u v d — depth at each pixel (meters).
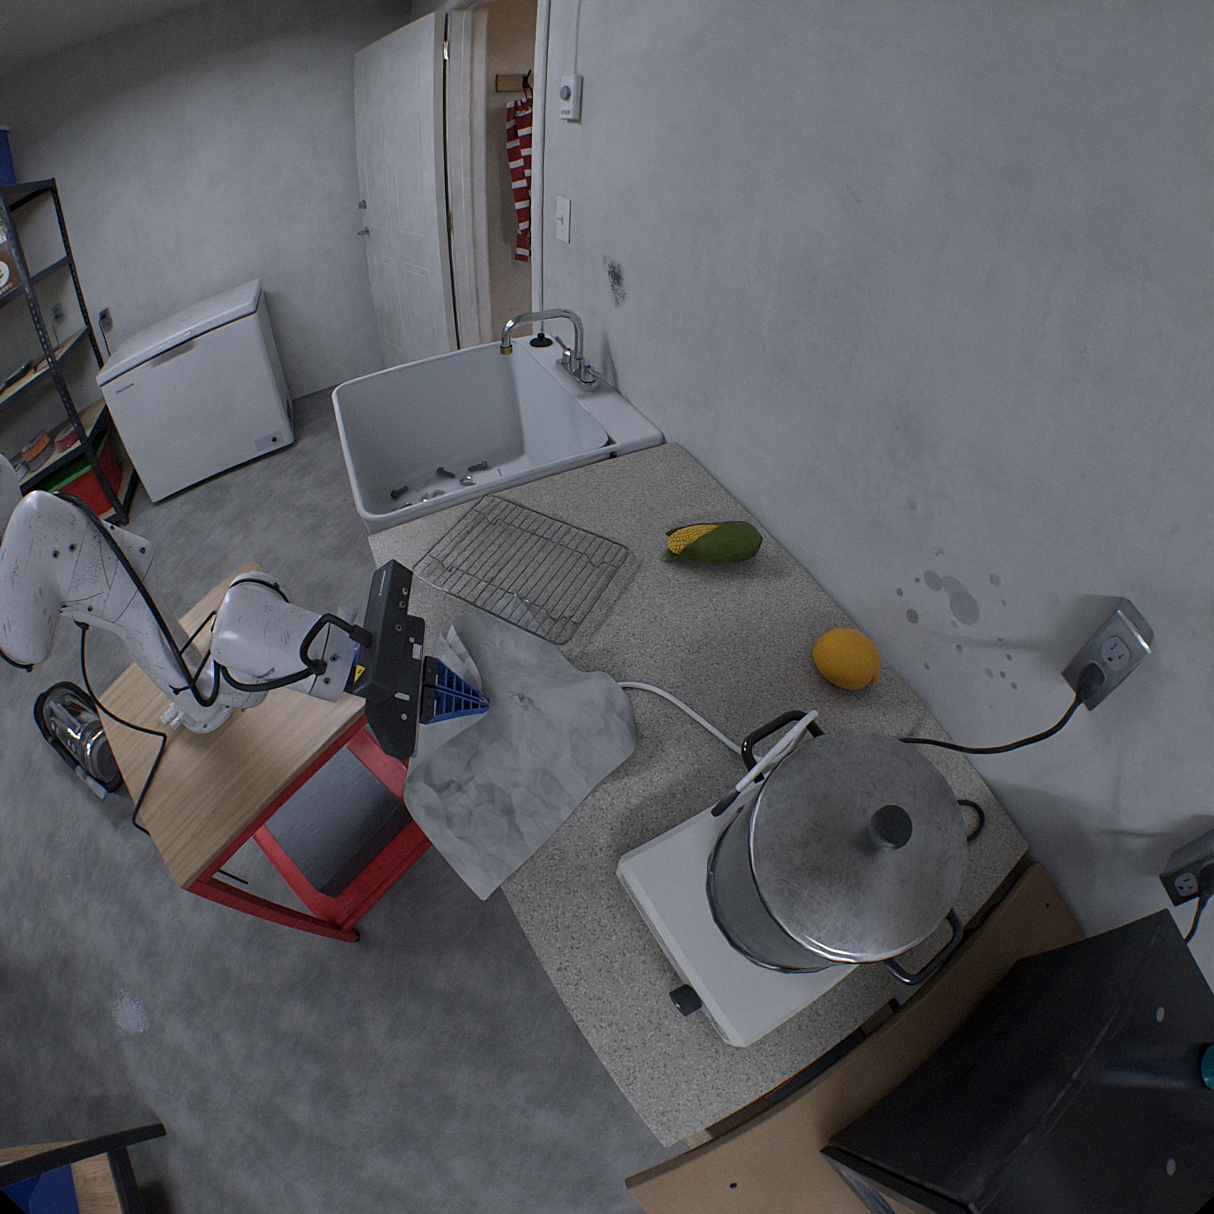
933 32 0.232
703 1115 0.330
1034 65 0.177
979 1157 0.133
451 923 1.163
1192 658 0.279
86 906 0.886
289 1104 0.707
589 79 0.731
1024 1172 0.101
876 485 0.636
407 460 1.419
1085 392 0.334
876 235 0.471
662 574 0.779
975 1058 0.265
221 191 1.620
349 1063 0.849
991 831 0.524
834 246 0.530
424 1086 0.847
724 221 0.667
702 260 0.750
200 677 0.410
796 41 0.372
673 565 0.792
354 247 2.309
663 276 0.853
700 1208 0.244
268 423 2.231
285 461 2.349
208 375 1.871
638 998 0.421
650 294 0.910
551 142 0.957
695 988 0.388
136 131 1.027
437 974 1.067
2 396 1.160
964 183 0.337
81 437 1.634
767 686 0.665
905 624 0.665
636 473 0.929
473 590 0.742
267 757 0.670
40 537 0.242
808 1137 0.298
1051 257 0.300
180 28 0.750
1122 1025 0.152
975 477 0.495
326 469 2.305
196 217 1.635
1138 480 0.308
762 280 0.663
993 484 0.476
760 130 0.517
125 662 1.531
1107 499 0.349
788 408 0.729
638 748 0.604
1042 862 0.497
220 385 1.944
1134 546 0.331
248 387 2.042
